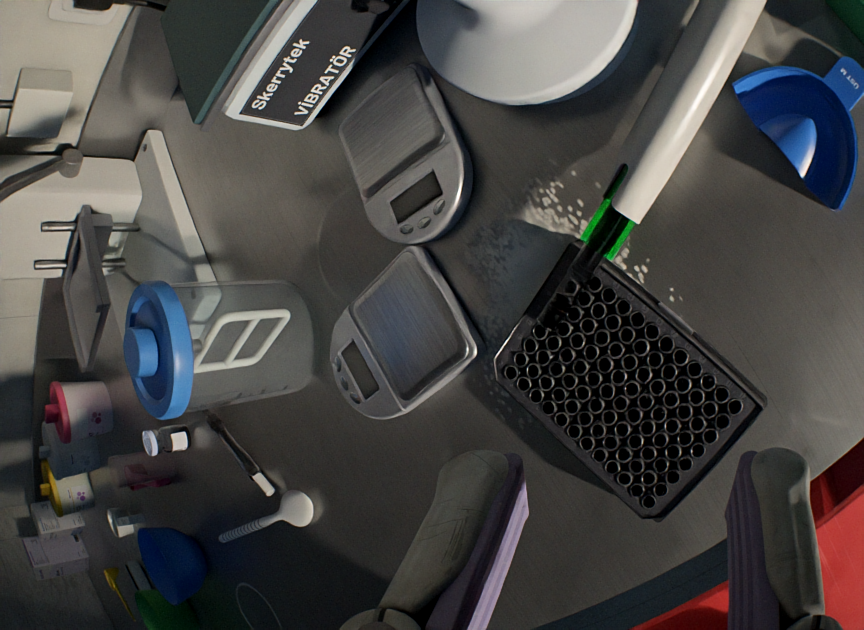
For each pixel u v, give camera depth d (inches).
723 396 8.40
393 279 12.31
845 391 6.94
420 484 12.97
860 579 8.21
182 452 21.14
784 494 2.31
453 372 11.61
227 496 18.96
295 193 15.28
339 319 13.52
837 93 6.12
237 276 17.31
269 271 16.17
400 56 12.70
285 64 11.61
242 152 17.00
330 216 14.40
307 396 15.37
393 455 13.46
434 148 11.60
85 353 18.21
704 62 7.19
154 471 23.71
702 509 8.73
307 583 16.31
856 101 6.16
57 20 13.65
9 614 32.47
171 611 21.86
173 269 18.66
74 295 18.99
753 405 7.74
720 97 8.18
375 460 13.86
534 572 11.07
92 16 14.74
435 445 12.63
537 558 11.02
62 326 27.73
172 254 18.68
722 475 8.51
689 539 8.86
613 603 44.59
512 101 9.67
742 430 7.86
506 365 10.79
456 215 11.62
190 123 19.48
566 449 10.59
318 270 14.78
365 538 14.33
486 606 2.76
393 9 11.73
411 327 12.06
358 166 12.85
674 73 7.69
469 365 11.70
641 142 8.18
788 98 7.24
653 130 7.98
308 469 15.61
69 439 24.85
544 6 8.44
